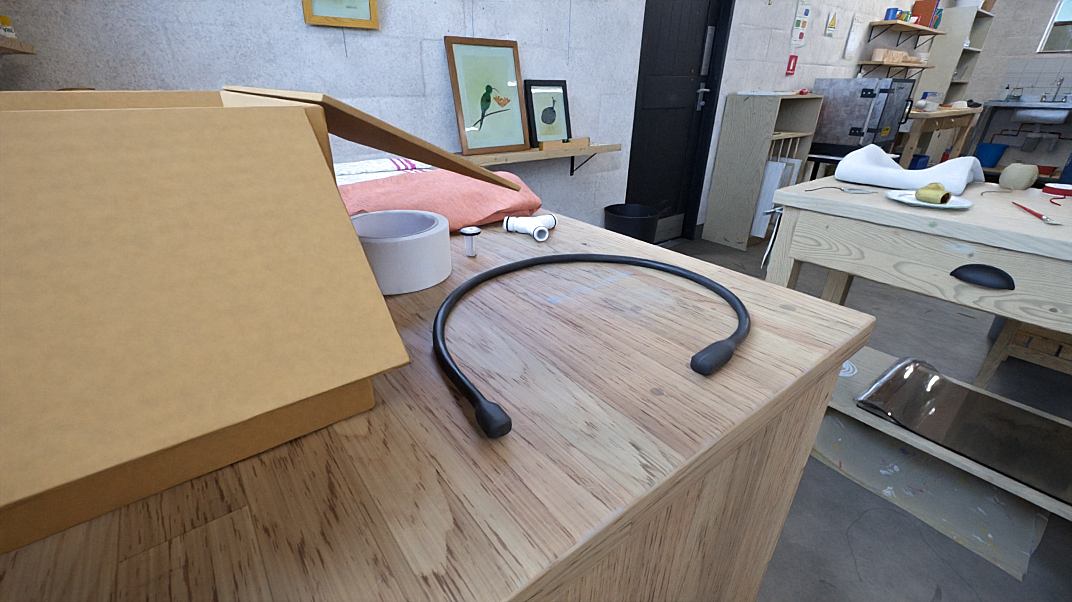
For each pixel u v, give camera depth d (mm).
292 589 157
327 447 218
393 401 250
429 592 157
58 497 171
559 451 217
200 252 137
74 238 125
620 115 2503
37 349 112
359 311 151
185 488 195
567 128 2222
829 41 3612
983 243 942
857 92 3304
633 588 245
